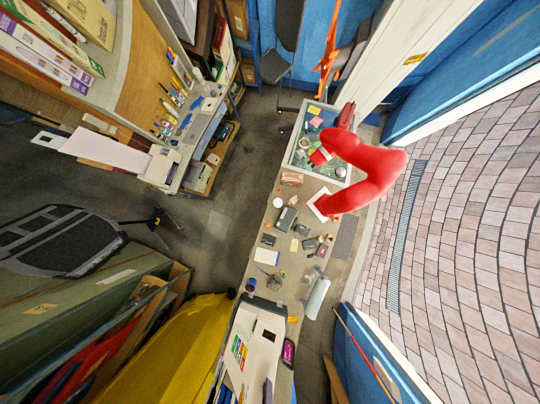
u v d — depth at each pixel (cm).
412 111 144.5
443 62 148.3
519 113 161.5
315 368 140.0
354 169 167.9
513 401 133.7
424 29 106.9
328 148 40.9
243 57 179.5
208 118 106.9
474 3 103.0
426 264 144.5
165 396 72.9
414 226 150.3
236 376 54.3
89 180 204.4
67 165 209.5
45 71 70.6
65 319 103.6
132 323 112.5
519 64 109.7
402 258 146.1
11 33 67.5
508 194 150.8
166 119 109.4
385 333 138.9
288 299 70.3
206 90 112.8
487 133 160.8
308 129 123.5
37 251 109.7
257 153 182.6
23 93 139.8
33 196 203.8
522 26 117.7
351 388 122.6
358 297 144.5
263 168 178.8
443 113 127.4
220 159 164.8
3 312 103.7
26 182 207.3
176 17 103.6
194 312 118.0
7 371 100.6
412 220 151.4
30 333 90.1
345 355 127.5
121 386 92.6
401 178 159.9
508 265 142.7
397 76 122.5
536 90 163.8
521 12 123.7
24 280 120.6
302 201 77.6
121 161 81.1
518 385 134.4
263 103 195.9
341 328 134.7
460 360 135.8
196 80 115.7
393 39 109.1
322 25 139.3
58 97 96.2
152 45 97.9
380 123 173.6
